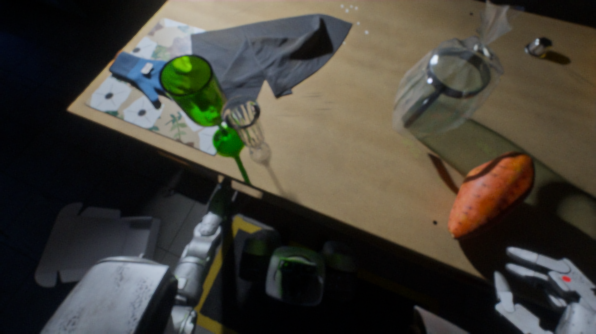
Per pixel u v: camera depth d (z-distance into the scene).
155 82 0.520
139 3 1.936
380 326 1.065
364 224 0.411
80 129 1.475
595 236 0.402
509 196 0.345
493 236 0.402
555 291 0.290
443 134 0.480
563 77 0.535
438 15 0.617
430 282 1.136
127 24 1.840
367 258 1.178
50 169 1.372
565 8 1.460
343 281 0.503
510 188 0.345
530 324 0.264
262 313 1.086
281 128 0.487
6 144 1.437
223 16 0.619
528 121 0.491
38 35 1.798
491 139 0.475
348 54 0.565
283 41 0.573
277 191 0.435
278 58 0.547
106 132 1.466
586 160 0.456
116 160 1.392
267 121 0.494
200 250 0.400
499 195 0.347
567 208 0.420
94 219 1.081
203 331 1.064
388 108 0.505
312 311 1.088
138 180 1.343
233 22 0.610
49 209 1.281
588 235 0.402
